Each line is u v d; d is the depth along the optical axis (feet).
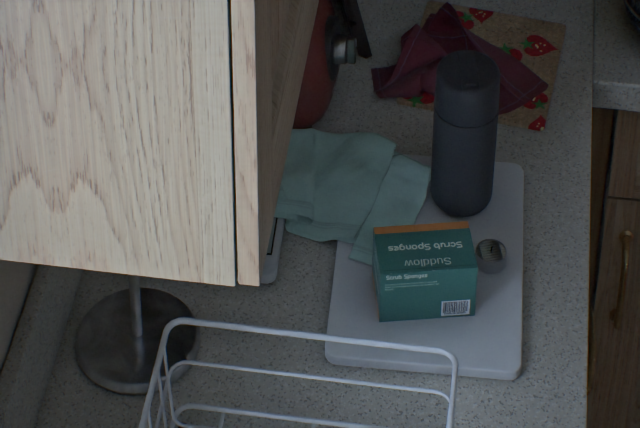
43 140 4.348
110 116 4.279
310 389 6.425
